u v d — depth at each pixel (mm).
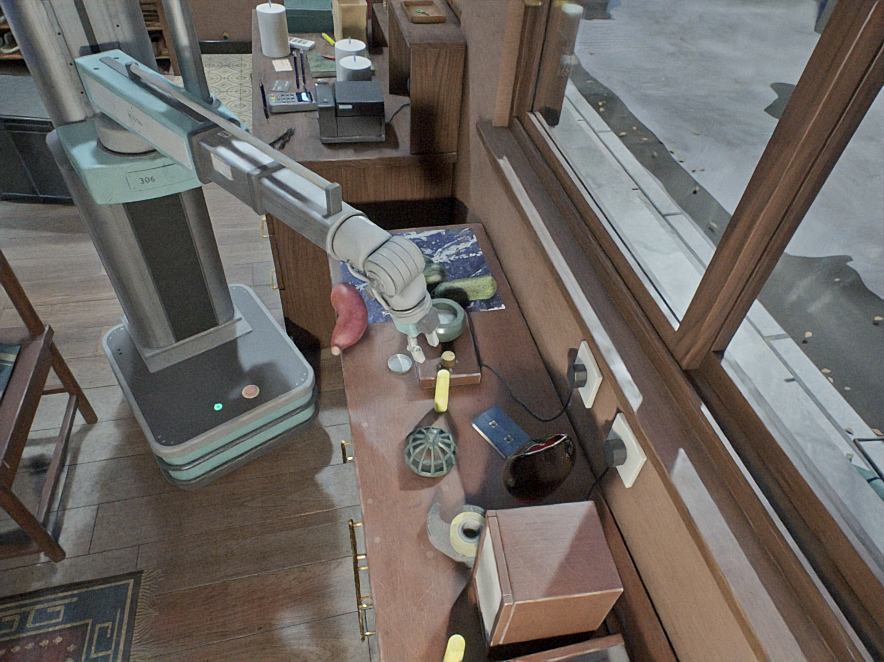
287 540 1717
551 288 1189
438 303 1239
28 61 1252
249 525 1741
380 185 1810
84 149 1240
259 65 2118
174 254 1655
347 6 2115
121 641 1504
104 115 1242
